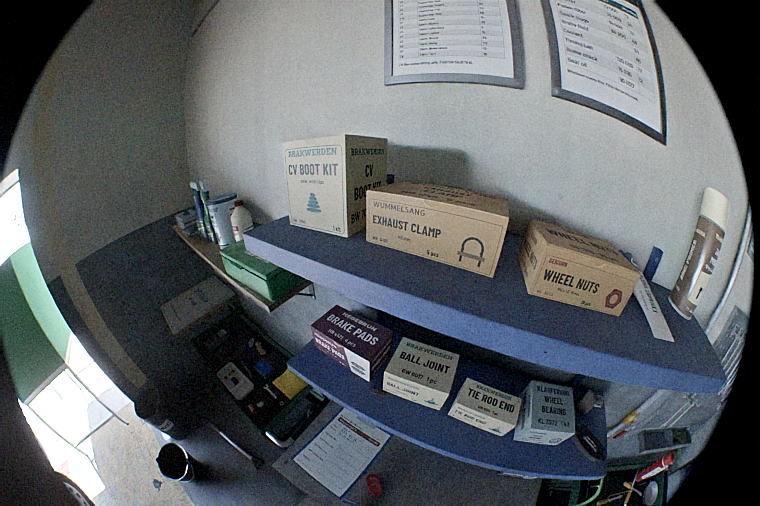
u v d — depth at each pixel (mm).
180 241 1113
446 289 178
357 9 249
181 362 1192
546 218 279
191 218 961
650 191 136
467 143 302
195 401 1235
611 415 263
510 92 226
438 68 259
